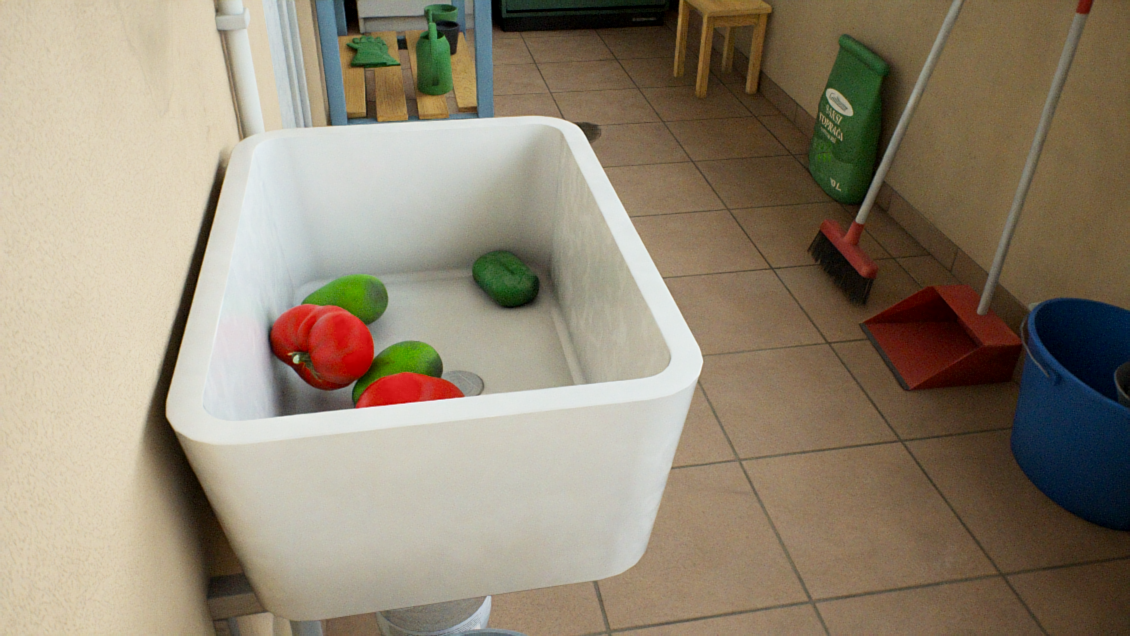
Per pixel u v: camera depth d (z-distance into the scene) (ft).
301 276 3.324
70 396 1.522
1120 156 5.841
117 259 1.838
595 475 2.097
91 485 1.582
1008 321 7.013
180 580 2.089
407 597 2.257
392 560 2.154
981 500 5.498
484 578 2.267
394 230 3.337
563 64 12.010
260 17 4.420
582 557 2.288
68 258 1.571
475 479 2.029
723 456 5.774
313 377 2.732
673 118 10.502
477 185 3.318
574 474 2.081
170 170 2.342
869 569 5.042
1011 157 6.844
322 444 1.873
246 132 3.446
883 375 6.508
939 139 7.707
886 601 4.864
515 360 3.008
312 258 3.326
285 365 2.895
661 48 12.632
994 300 7.154
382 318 3.200
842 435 5.963
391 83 9.241
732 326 6.990
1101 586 4.981
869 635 4.684
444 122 3.241
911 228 8.203
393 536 2.100
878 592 4.917
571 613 4.760
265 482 1.912
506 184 3.337
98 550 1.588
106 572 1.618
